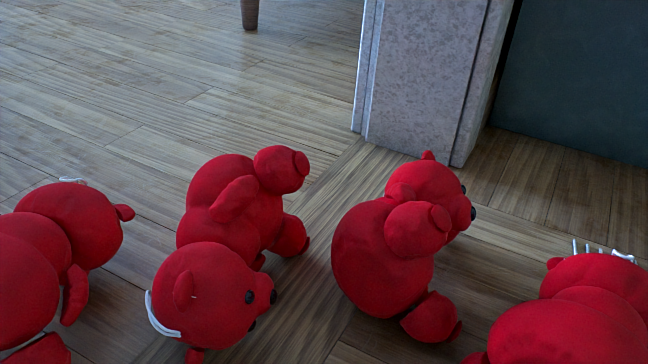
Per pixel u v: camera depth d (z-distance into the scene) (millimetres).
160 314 340
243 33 954
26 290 310
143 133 634
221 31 956
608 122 631
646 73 585
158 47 871
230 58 850
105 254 402
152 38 904
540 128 675
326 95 755
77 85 733
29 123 637
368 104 634
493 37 517
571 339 280
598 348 275
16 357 314
